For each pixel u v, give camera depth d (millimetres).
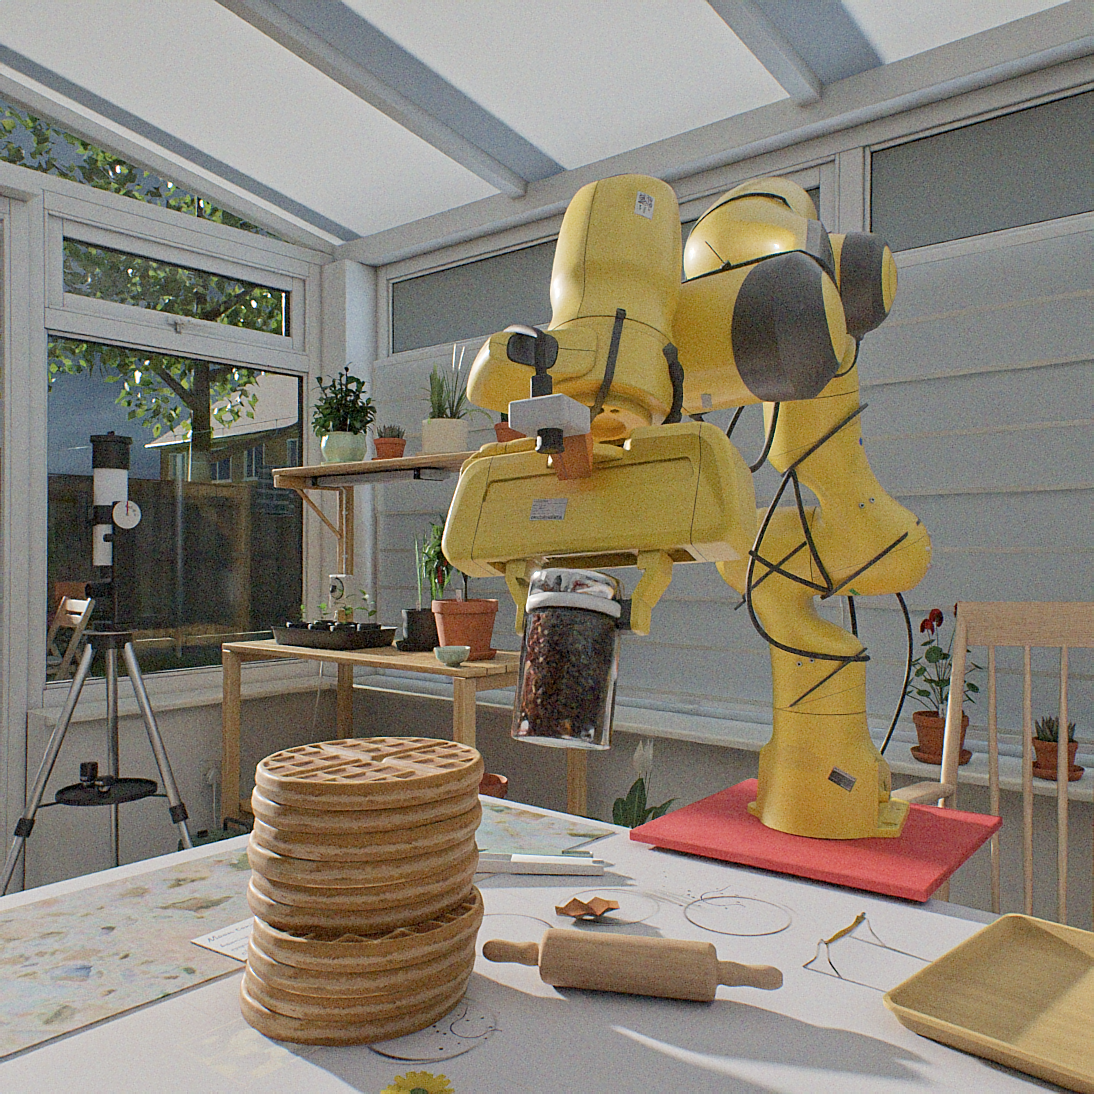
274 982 717
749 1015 753
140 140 3206
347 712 3435
